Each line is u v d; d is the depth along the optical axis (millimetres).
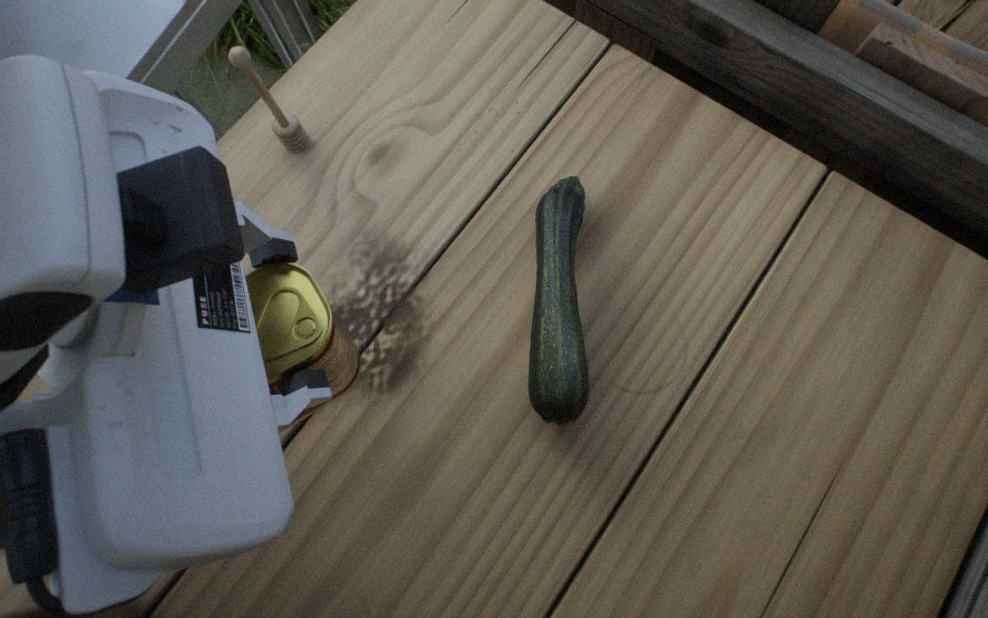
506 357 427
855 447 409
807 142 553
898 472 404
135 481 202
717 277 446
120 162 253
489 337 431
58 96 158
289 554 387
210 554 216
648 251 452
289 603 378
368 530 391
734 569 385
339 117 486
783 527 393
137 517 198
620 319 435
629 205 463
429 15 517
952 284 445
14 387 174
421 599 379
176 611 376
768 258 451
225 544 220
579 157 476
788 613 378
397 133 481
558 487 400
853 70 443
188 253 184
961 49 477
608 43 511
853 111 453
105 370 209
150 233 178
